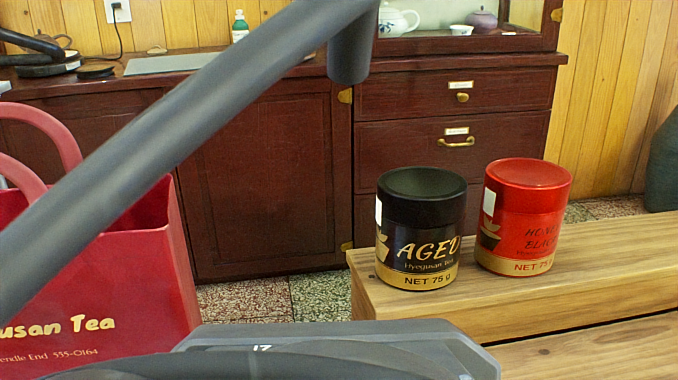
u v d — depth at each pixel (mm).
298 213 1720
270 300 1789
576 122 2193
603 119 2211
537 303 505
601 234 572
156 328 438
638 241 558
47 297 403
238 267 1782
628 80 2136
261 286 1859
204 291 1836
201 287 1856
